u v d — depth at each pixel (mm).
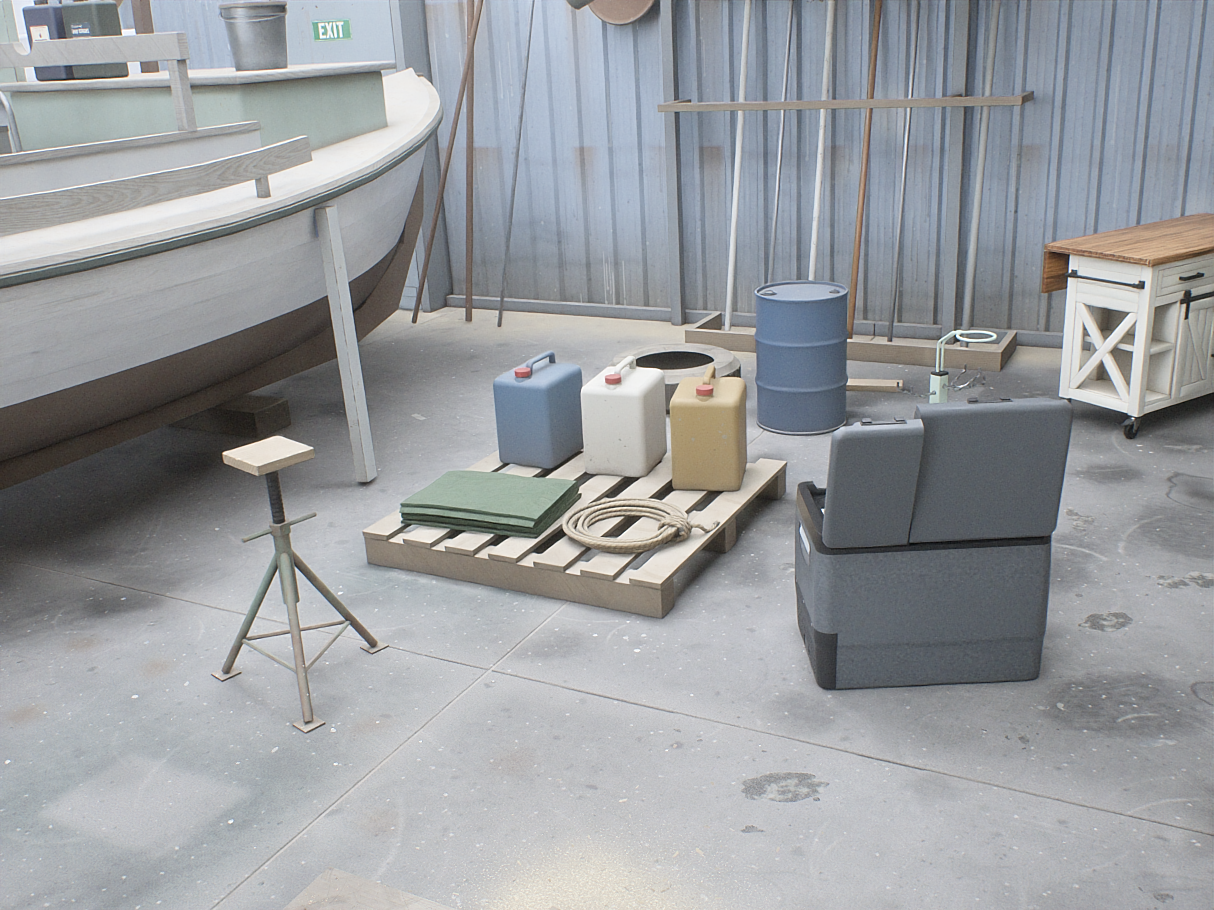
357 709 3194
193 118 4260
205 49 8146
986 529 2963
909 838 2579
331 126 5057
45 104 5083
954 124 5939
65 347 3648
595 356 6460
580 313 7362
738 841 2600
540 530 3914
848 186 6440
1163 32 5538
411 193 5698
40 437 4203
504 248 7538
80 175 3874
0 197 3635
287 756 3001
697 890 2461
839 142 6387
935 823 2622
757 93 6476
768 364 5047
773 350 5004
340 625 3656
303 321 5090
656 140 6864
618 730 3033
